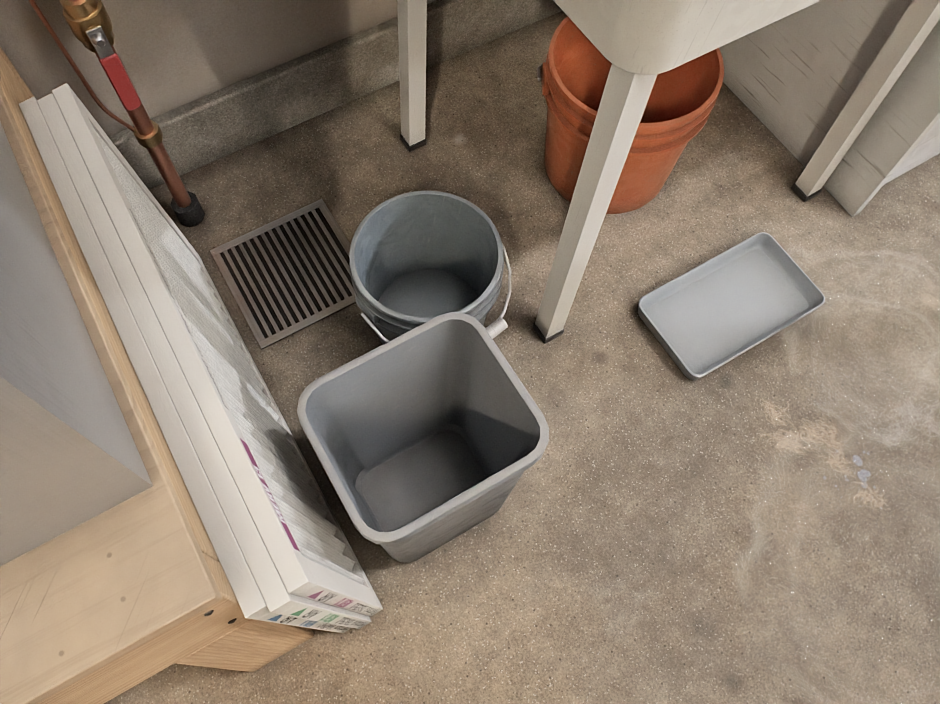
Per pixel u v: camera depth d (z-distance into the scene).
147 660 0.609
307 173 1.267
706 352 1.128
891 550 1.011
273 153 1.284
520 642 0.961
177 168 1.247
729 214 1.237
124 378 0.626
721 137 1.304
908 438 1.077
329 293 1.169
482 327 0.813
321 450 0.755
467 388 0.949
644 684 0.941
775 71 1.235
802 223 1.231
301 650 0.956
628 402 1.099
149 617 0.537
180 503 0.588
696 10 0.594
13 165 0.680
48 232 0.672
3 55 0.901
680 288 1.172
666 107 1.231
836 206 1.245
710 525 1.024
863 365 1.125
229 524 0.631
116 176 0.810
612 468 1.057
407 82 1.150
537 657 0.954
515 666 0.949
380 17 1.238
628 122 0.722
